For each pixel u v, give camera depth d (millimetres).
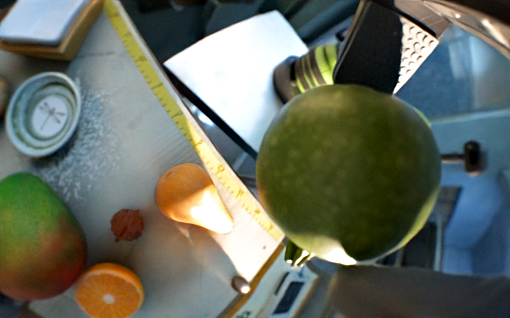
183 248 165
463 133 1118
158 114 159
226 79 281
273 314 254
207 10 398
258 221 236
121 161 133
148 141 152
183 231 168
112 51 120
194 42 603
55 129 81
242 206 221
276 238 257
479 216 1186
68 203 91
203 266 177
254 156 350
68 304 61
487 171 941
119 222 104
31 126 63
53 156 84
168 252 153
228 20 579
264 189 54
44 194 58
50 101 76
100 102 117
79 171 103
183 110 178
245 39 313
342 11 1116
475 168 153
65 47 67
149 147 153
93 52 105
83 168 106
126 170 136
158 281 138
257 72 329
